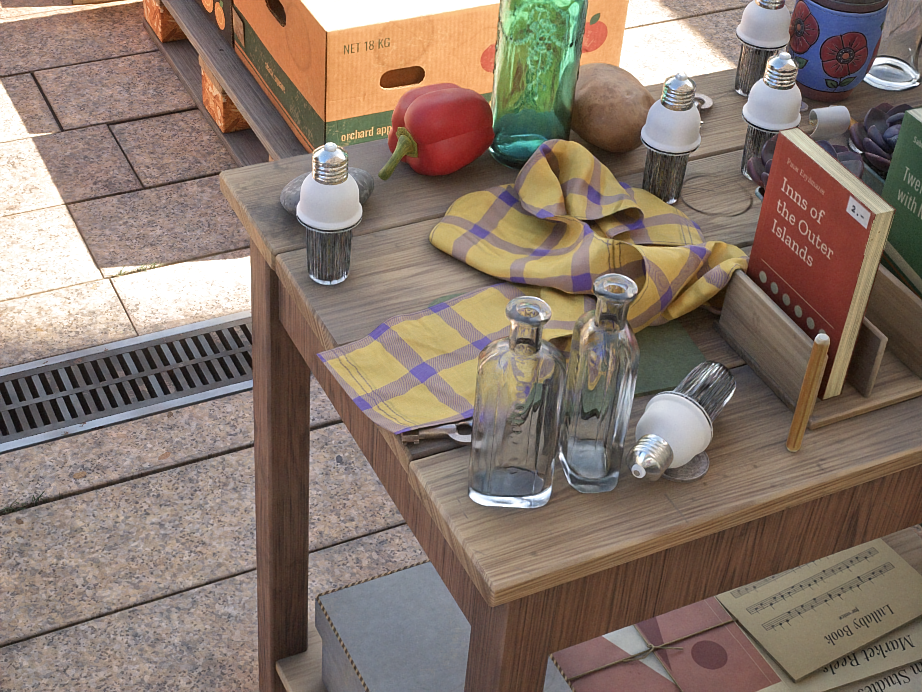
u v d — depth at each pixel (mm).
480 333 1142
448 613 1539
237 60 2677
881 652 1685
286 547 1532
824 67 1409
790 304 1113
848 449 1080
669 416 1021
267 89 2556
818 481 1055
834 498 1125
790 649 1673
